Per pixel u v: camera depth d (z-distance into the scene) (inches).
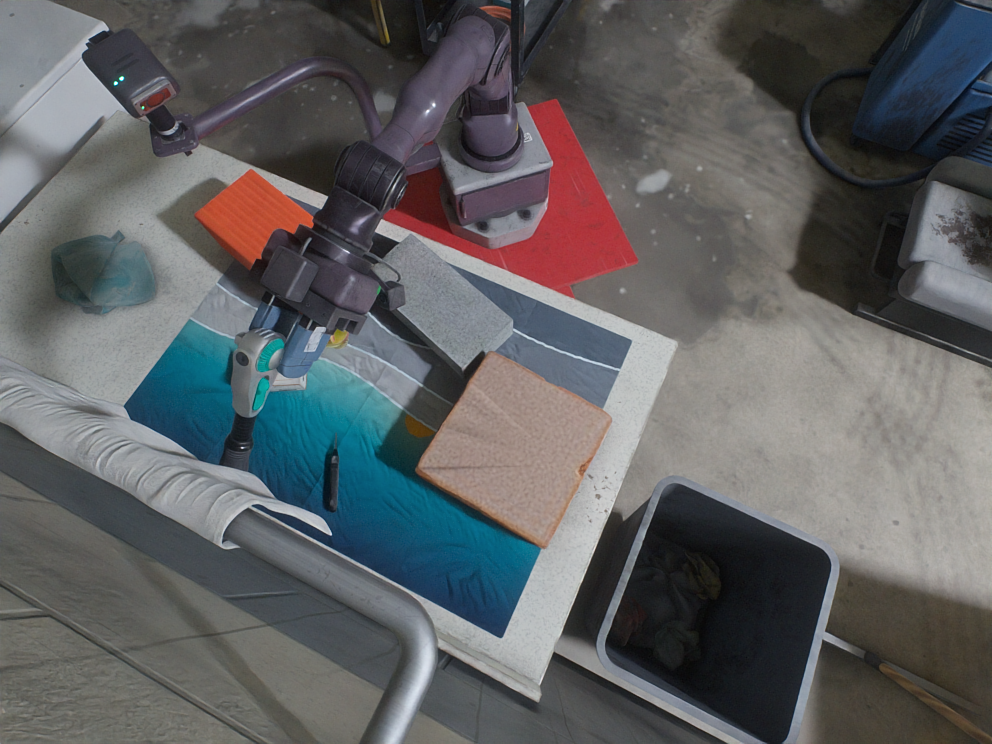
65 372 36.69
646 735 37.37
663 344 37.09
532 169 41.74
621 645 58.46
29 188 44.57
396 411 35.52
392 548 32.53
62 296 37.54
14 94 41.79
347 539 32.74
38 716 8.93
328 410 35.58
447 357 35.08
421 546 32.57
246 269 39.34
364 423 35.25
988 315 63.97
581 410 32.97
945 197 69.43
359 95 35.17
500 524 32.34
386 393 35.95
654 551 62.70
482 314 35.50
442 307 35.70
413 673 11.72
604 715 36.78
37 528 17.48
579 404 33.09
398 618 12.10
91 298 37.55
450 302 35.82
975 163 70.02
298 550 12.64
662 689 41.12
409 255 37.11
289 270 17.41
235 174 42.39
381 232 40.42
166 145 29.07
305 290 18.02
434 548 32.53
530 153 42.03
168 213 41.15
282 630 19.83
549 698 32.86
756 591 54.01
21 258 39.86
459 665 29.21
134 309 38.32
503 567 32.12
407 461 34.37
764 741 40.30
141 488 12.95
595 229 47.74
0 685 9.21
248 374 18.11
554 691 36.17
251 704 13.05
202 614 17.33
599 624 47.45
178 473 13.31
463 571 32.06
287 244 18.44
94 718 9.60
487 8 88.72
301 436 34.99
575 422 32.71
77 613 13.15
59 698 9.66
